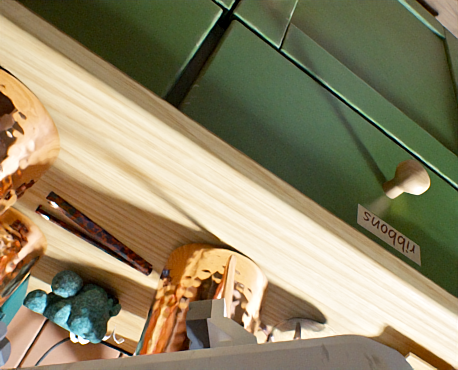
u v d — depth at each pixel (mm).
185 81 311
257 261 305
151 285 389
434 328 307
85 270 405
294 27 416
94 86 221
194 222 290
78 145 261
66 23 246
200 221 287
